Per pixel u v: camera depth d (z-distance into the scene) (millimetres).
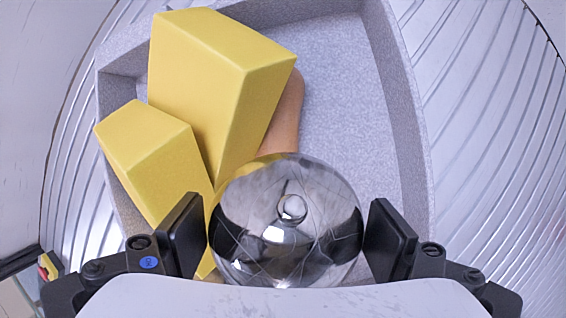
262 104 176
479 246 283
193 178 174
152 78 191
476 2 235
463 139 271
